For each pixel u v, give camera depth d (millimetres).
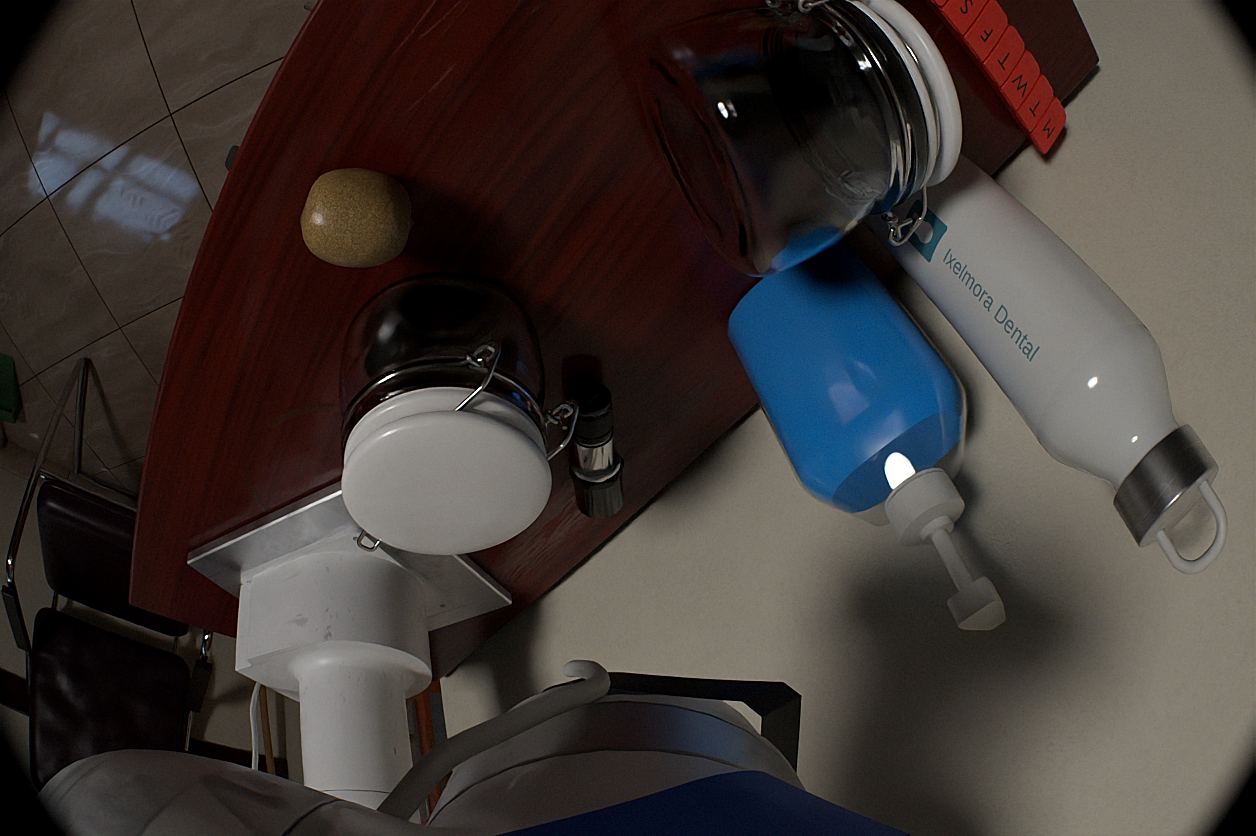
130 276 1102
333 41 215
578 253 325
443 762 79
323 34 211
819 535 387
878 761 300
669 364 395
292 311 302
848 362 299
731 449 467
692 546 464
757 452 448
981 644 284
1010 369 236
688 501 482
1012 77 267
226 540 399
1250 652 164
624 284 346
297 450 369
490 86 252
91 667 1045
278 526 396
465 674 639
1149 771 184
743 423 467
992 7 238
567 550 511
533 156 281
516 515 291
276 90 221
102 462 1423
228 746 1313
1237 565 186
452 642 585
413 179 273
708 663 415
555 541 499
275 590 404
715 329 384
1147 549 229
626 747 90
